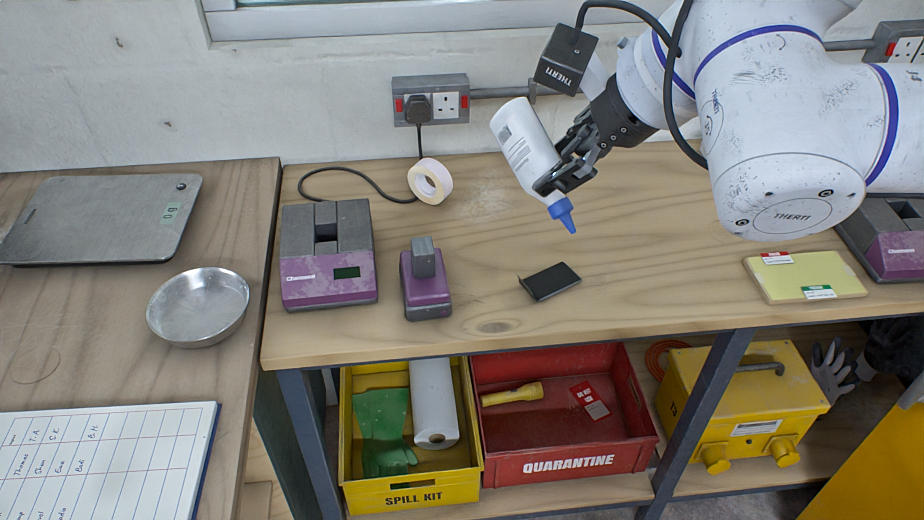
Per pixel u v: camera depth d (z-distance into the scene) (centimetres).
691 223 121.8
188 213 115.0
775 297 107.1
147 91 119.6
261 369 110.4
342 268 103.8
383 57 120.3
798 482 159.5
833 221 49.0
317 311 105.7
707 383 123.7
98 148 126.7
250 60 117.7
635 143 67.8
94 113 121.5
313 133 129.9
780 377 151.5
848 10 50.7
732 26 51.6
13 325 100.5
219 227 116.9
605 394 174.7
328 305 104.5
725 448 154.2
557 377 179.2
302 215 110.6
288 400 110.4
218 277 104.4
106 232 111.2
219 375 94.3
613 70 128.0
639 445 149.4
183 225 112.7
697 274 112.4
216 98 122.2
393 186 128.9
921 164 48.1
